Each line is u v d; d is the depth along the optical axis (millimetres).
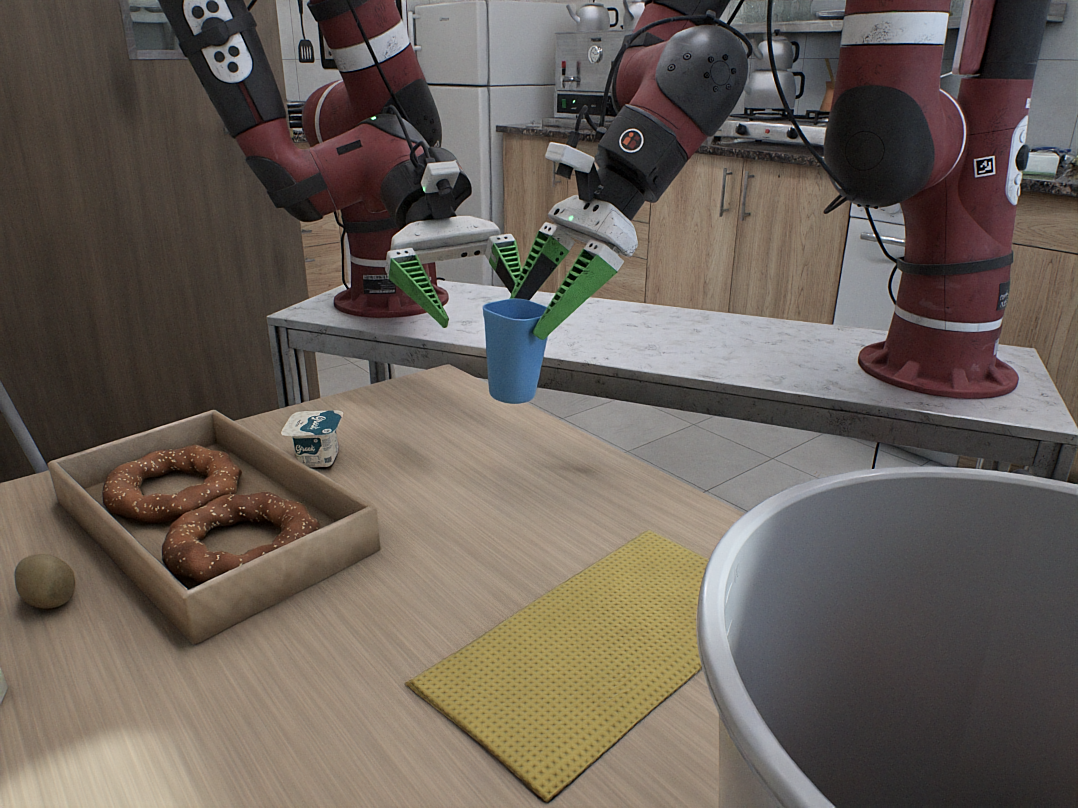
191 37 898
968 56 878
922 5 792
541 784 504
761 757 232
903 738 441
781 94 804
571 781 510
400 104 1062
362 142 976
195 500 786
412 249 885
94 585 704
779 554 372
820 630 408
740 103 3299
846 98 859
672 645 627
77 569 726
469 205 3909
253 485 856
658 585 699
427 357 1254
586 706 568
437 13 3720
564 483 877
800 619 398
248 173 1856
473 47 3570
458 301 1435
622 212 784
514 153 3650
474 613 670
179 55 1687
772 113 2864
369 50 937
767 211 2661
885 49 814
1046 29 2380
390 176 946
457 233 912
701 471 2433
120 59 1625
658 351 1187
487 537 777
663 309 1389
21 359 1692
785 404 1052
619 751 534
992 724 423
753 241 2736
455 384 1147
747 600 355
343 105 1129
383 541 771
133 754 530
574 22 3832
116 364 1814
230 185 1840
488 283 4001
